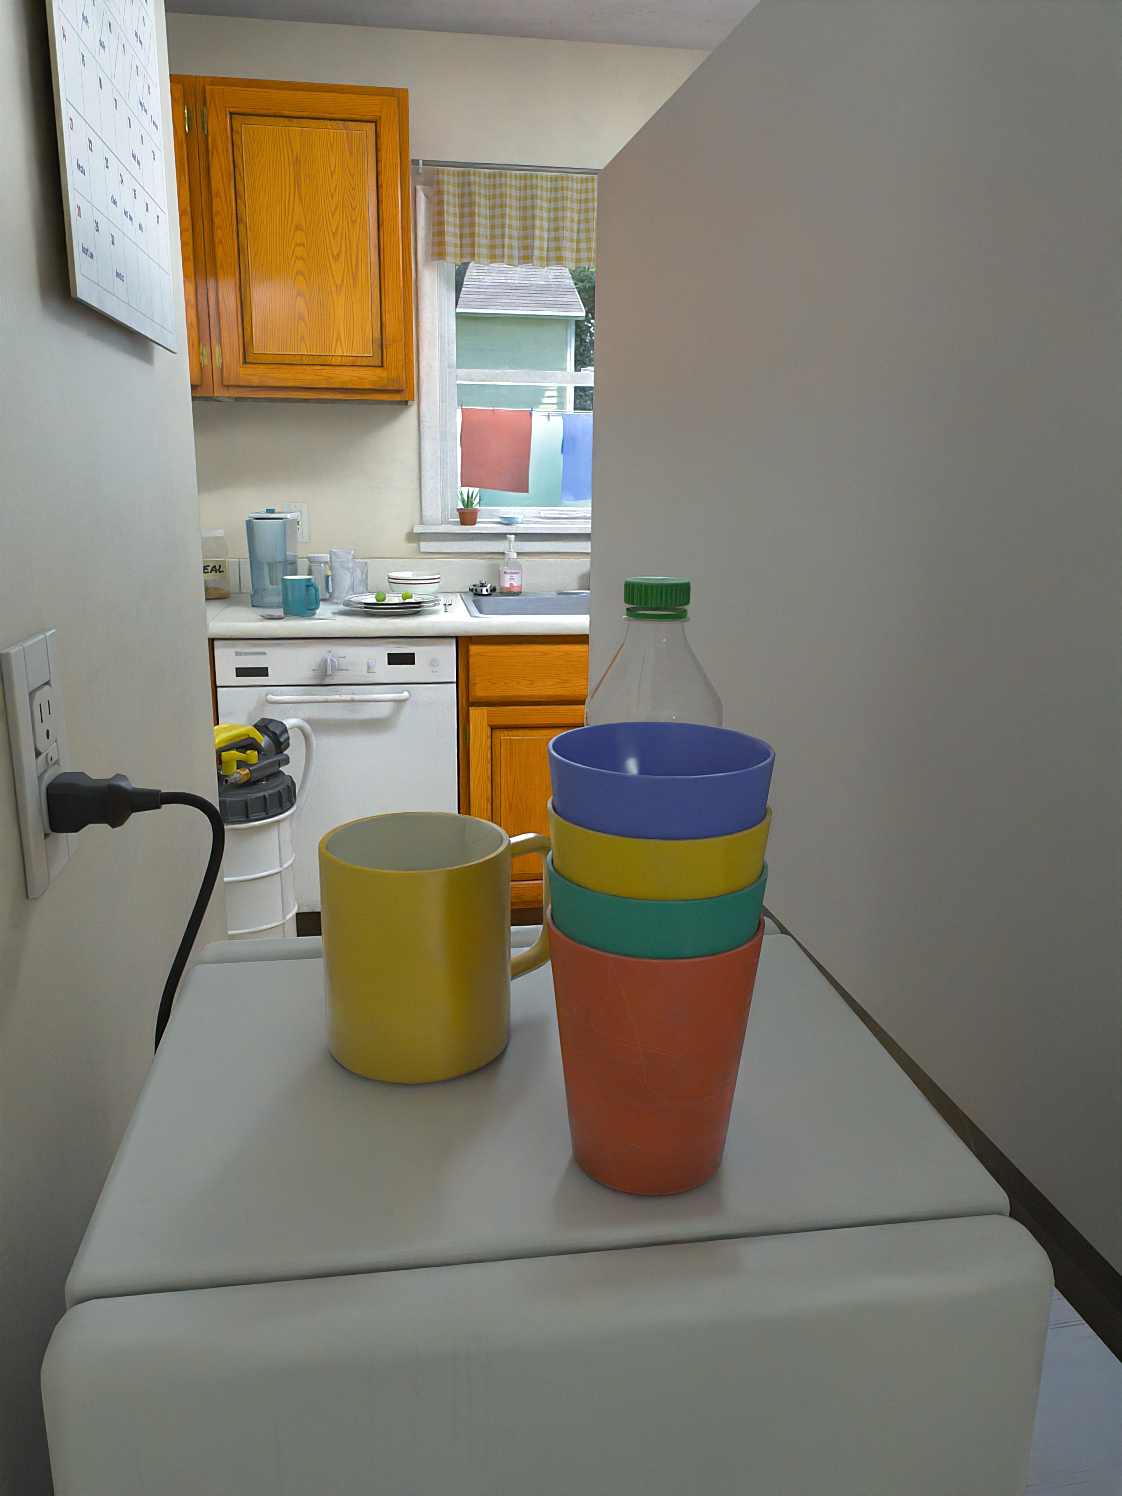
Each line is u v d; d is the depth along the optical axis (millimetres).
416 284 3233
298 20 3016
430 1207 405
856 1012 962
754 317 1114
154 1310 355
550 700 2960
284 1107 466
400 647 2860
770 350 1077
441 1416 358
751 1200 411
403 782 2954
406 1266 383
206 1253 380
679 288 1347
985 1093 758
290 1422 350
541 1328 358
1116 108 597
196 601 975
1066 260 642
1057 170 647
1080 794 648
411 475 3363
